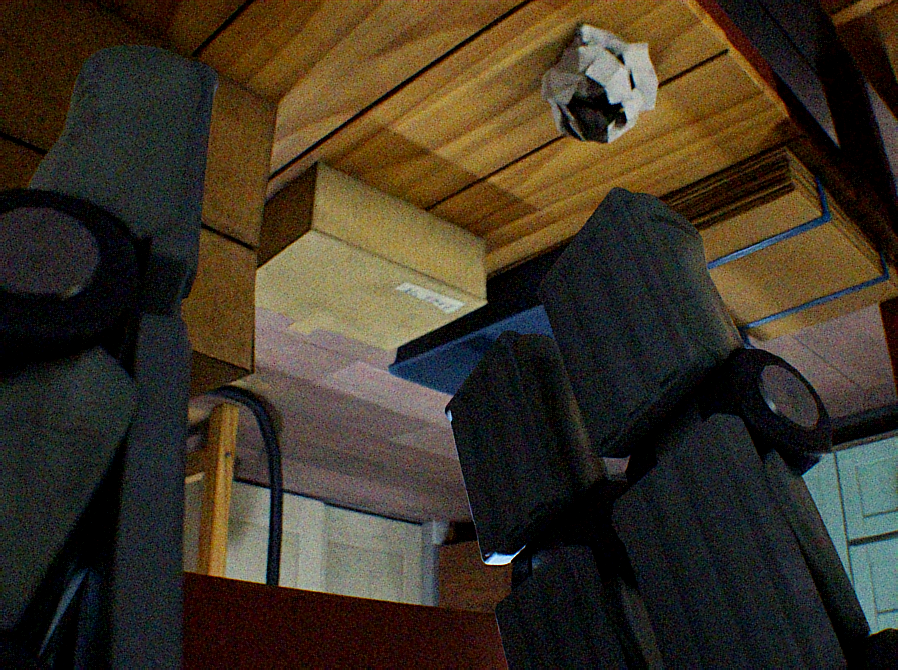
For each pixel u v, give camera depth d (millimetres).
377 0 557
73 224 58
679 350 89
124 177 64
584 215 806
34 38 498
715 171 737
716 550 80
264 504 2834
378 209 755
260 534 2793
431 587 3256
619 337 97
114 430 50
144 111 70
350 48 600
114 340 58
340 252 726
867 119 941
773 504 77
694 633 80
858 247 765
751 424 84
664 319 92
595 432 98
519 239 847
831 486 2146
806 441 85
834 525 2106
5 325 51
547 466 107
